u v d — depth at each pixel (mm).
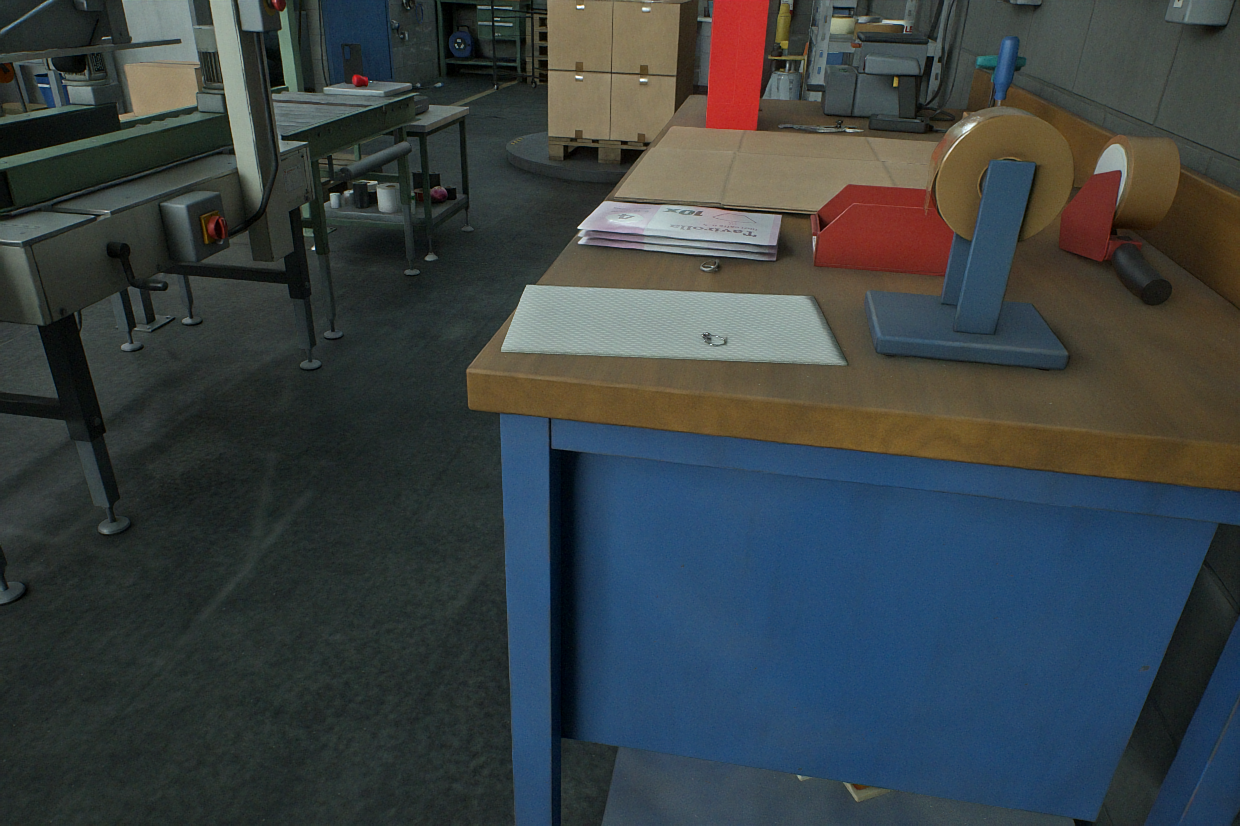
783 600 850
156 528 2006
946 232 961
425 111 3940
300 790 1385
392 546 1971
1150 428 660
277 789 1385
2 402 1870
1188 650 999
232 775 1406
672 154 1522
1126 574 774
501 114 7784
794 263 1012
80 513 2051
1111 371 755
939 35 2682
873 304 830
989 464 680
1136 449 654
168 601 1781
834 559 819
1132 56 1334
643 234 1036
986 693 858
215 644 1673
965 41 2545
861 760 926
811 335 805
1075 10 1616
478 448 2384
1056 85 1680
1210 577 970
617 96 5368
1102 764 873
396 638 1703
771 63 5642
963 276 819
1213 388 730
